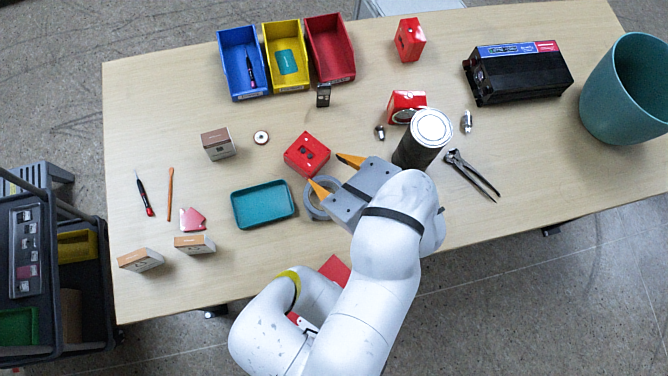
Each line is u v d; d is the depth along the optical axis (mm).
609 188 1097
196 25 2064
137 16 2059
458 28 1229
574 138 1138
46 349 1031
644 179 1117
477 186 1056
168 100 1075
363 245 434
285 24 1108
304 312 641
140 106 1063
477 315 1707
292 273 609
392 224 439
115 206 973
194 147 1038
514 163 1095
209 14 2092
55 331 1082
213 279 938
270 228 987
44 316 1112
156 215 975
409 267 437
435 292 1725
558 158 1112
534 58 1113
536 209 1057
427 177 508
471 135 1112
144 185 996
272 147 1054
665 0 2474
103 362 1531
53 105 1862
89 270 1492
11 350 883
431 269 1755
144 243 951
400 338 1655
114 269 926
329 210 620
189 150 1034
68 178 1702
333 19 1138
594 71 1045
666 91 1052
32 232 1180
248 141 1055
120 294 910
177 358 1563
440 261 1769
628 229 1891
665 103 1058
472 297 1730
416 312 1693
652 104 1102
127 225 961
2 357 1061
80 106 1871
